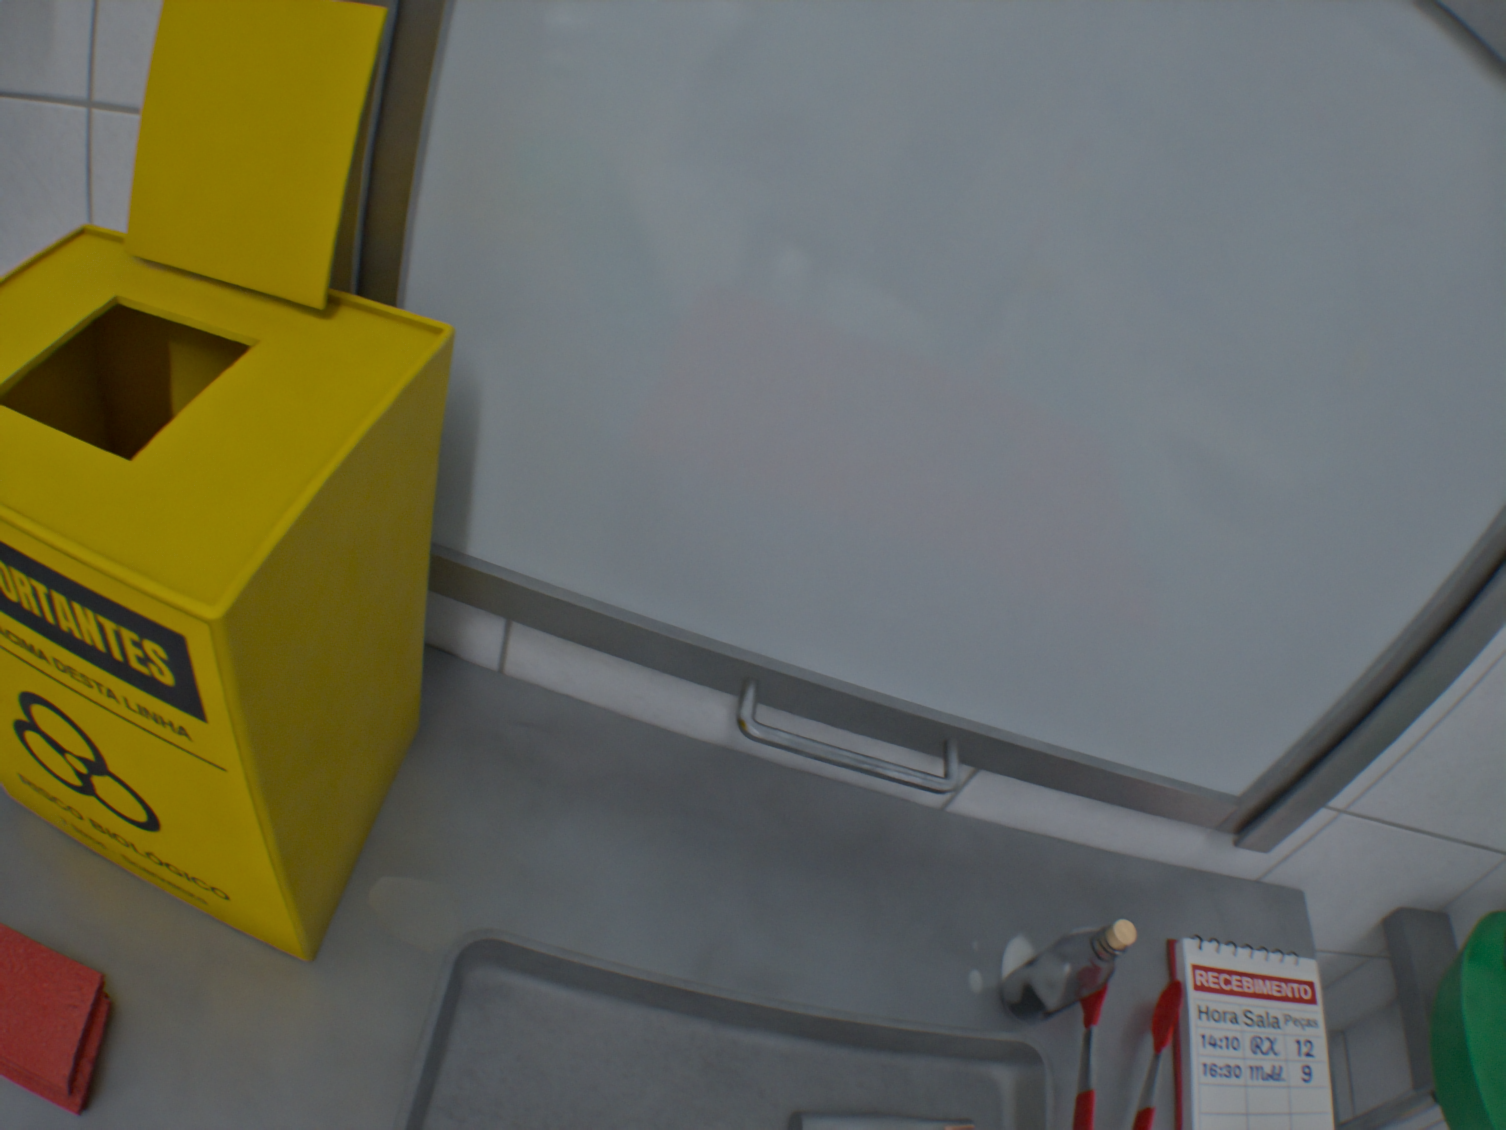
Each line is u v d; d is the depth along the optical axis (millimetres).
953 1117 396
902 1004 446
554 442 407
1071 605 421
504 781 482
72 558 193
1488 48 204
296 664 262
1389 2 213
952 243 320
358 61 253
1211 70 254
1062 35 260
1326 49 235
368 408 278
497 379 390
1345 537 367
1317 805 470
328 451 257
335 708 317
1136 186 290
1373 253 280
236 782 249
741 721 452
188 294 295
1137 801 500
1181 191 287
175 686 220
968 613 434
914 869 518
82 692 240
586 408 393
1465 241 262
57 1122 243
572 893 444
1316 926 630
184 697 223
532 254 348
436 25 281
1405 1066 679
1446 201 255
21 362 238
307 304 299
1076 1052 442
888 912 490
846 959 460
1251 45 244
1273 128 261
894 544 415
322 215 282
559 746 511
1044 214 305
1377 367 310
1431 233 266
